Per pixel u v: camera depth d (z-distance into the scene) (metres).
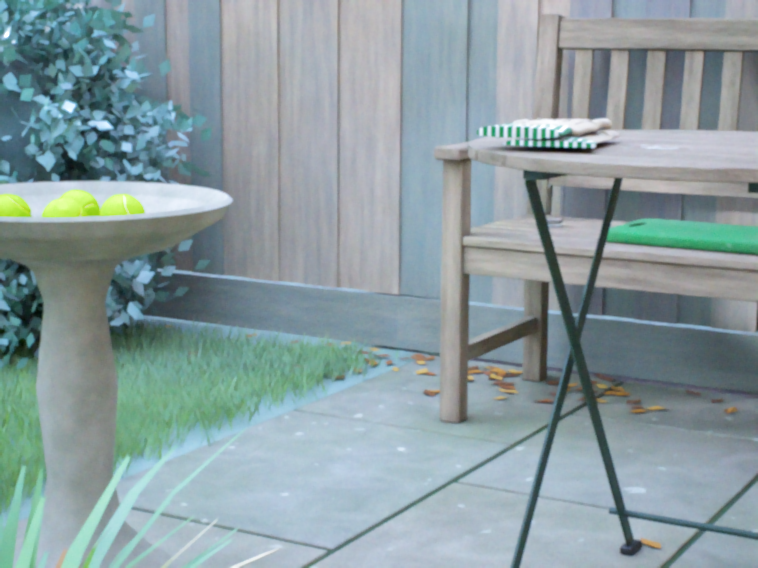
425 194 3.955
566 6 3.676
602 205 3.698
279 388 3.487
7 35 3.486
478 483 2.858
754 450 3.095
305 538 2.540
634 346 3.706
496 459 3.019
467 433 3.212
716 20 3.387
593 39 3.537
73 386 2.154
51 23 3.721
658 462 3.005
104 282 2.164
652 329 3.675
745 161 1.816
